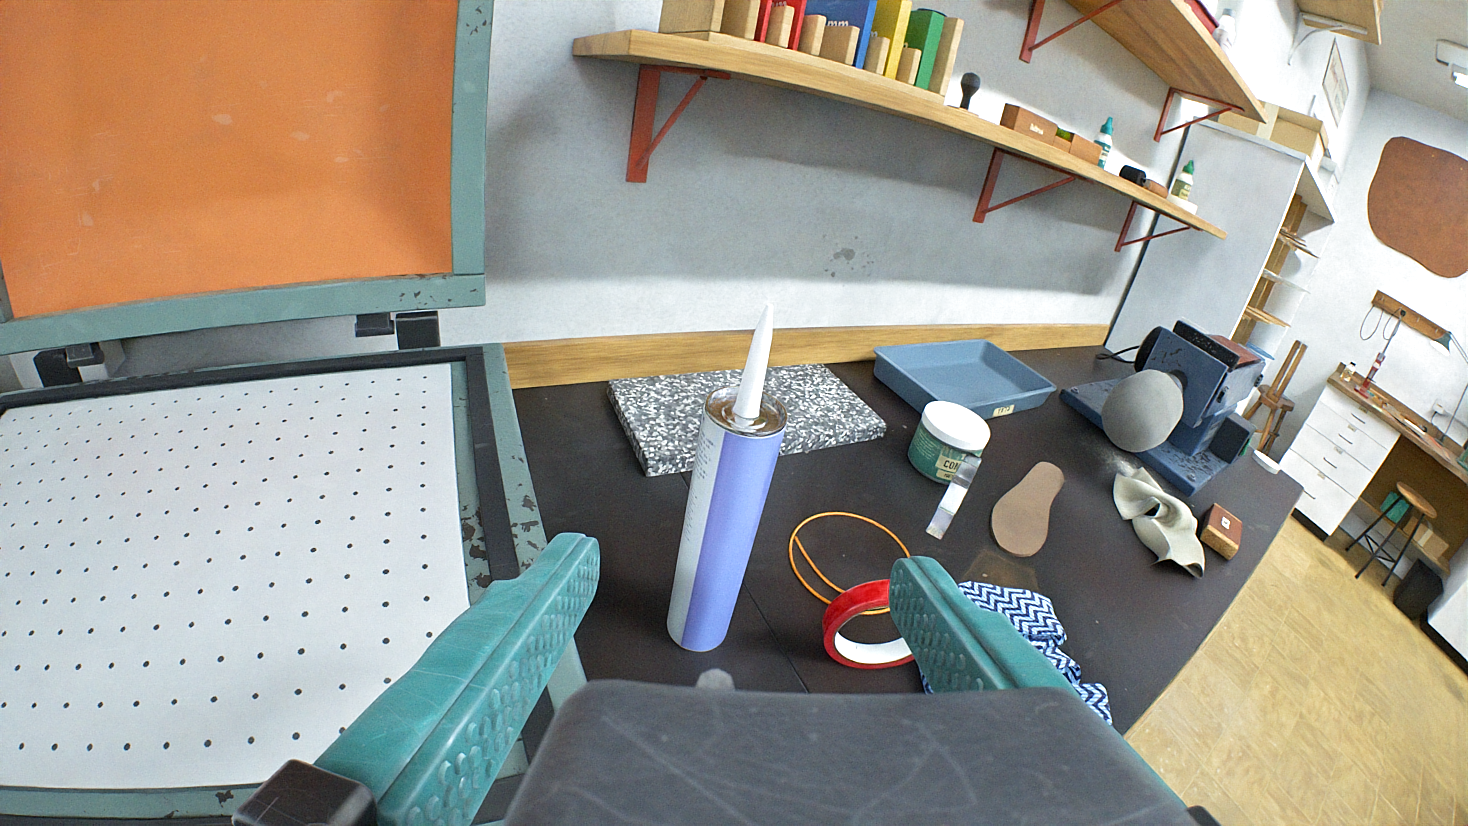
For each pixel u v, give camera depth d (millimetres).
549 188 602
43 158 253
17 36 191
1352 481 2033
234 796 144
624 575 469
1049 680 76
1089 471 753
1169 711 1288
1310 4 1001
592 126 584
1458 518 1621
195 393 332
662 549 504
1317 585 1871
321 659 204
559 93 548
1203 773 1090
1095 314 1309
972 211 908
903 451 715
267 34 334
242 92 343
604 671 385
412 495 307
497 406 411
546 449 595
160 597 195
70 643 152
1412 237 1831
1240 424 803
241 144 363
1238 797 1004
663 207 677
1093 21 775
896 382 843
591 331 728
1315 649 1501
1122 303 1358
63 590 170
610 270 693
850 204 793
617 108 584
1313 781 997
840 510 593
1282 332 1502
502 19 478
